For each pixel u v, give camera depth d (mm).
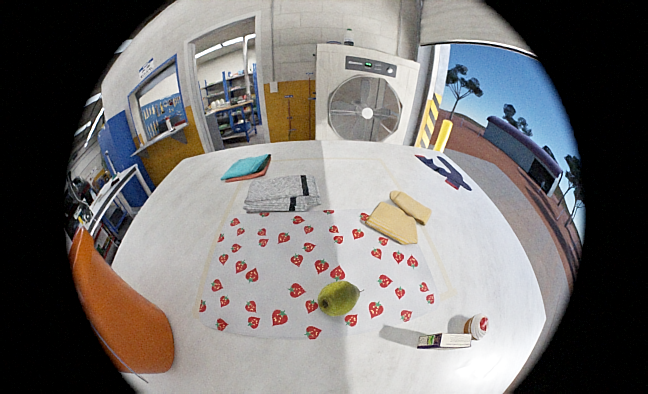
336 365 179
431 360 158
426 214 413
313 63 1082
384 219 389
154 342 86
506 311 163
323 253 340
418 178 590
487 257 305
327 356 192
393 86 869
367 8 581
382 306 254
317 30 811
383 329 223
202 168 631
